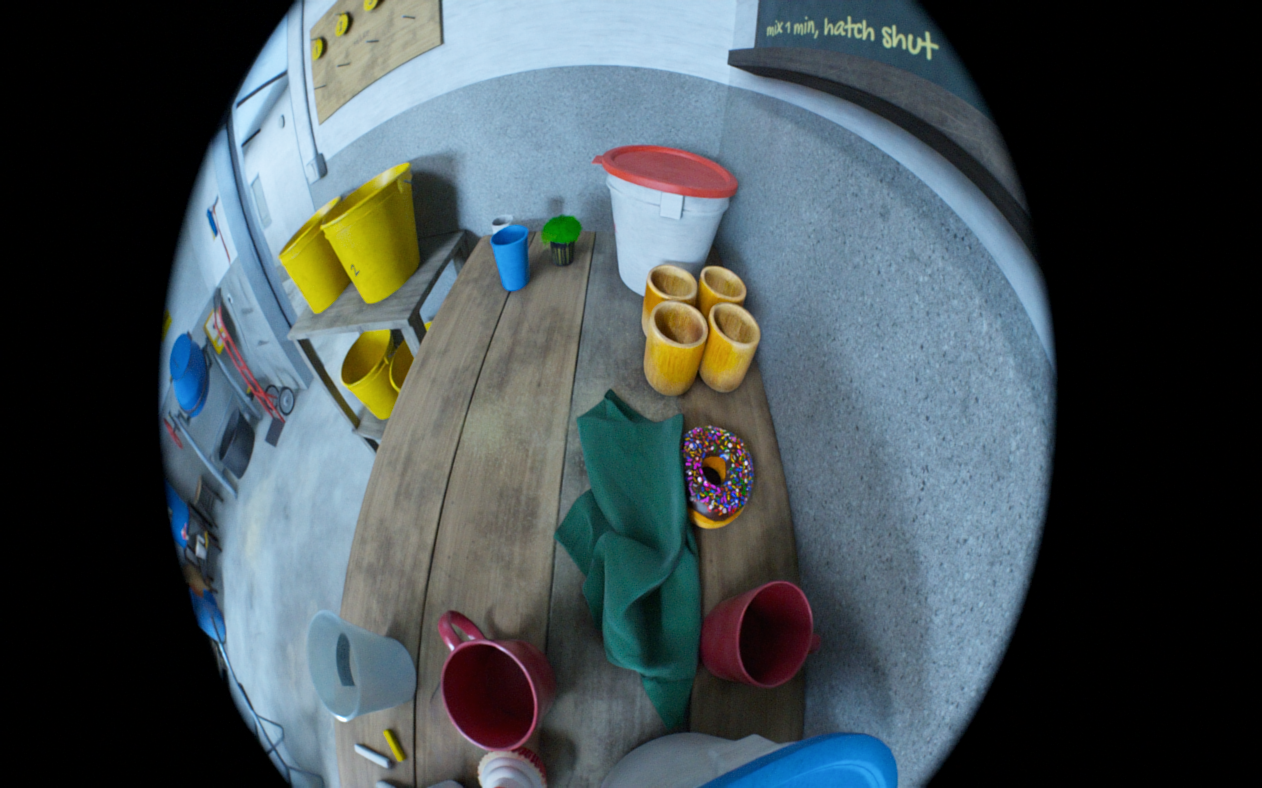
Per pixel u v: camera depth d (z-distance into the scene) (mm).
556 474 350
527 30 390
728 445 322
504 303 518
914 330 137
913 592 105
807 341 316
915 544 117
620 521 287
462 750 164
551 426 384
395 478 328
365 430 975
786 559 289
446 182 660
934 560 91
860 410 214
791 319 355
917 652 75
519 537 307
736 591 275
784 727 176
